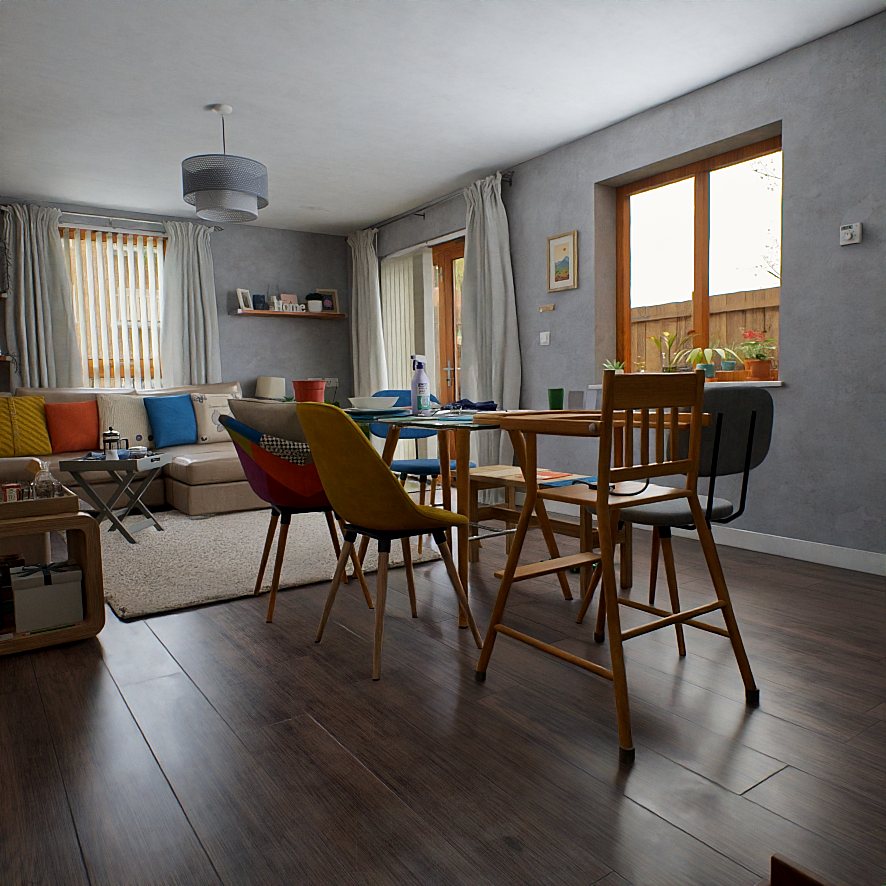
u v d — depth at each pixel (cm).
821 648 223.9
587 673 208.5
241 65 327.6
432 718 182.3
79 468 389.1
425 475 363.5
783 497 340.6
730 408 212.8
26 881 124.4
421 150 450.4
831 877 121.0
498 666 215.1
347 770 158.3
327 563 335.1
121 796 150.0
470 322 513.6
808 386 327.1
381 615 210.8
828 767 155.3
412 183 522.8
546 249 465.4
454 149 449.9
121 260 587.6
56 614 244.5
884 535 303.9
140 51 312.1
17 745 172.9
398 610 271.4
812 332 324.0
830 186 313.4
